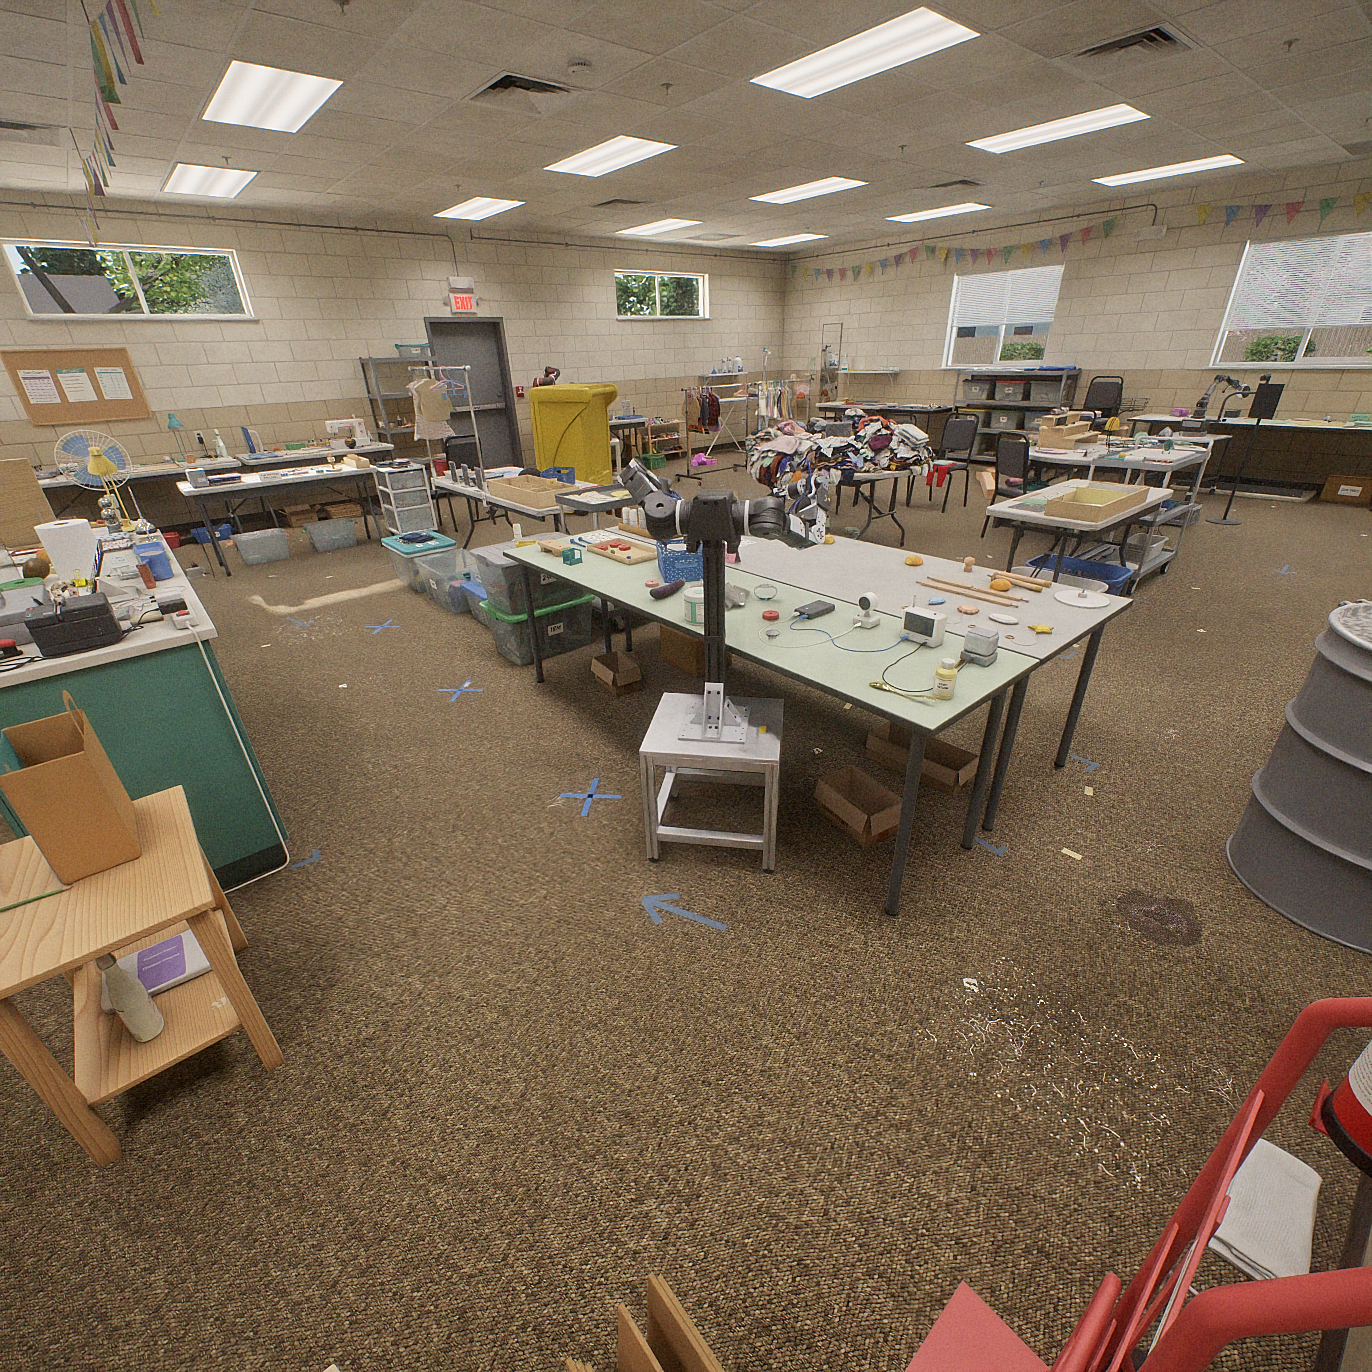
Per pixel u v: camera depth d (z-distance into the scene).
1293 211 6.573
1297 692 3.254
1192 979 1.830
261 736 3.186
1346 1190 1.372
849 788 2.596
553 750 2.991
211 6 2.850
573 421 6.850
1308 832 1.914
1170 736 2.935
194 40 3.143
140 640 1.894
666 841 2.413
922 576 2.722
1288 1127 1.484
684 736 2.144
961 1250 1.302
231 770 2.153
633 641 4.087
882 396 10.632
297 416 7.445
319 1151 1.502
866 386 10.790
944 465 6.715
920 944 1.965
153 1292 1.282
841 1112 1.543
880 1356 1.169
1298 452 7.144
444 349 8.338
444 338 8.295
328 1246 1.340
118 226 6.061
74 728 1.594
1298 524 6.038
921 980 1.855
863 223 8.552
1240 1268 1.255
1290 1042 0.654
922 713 1.720
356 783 2.807
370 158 5.072
